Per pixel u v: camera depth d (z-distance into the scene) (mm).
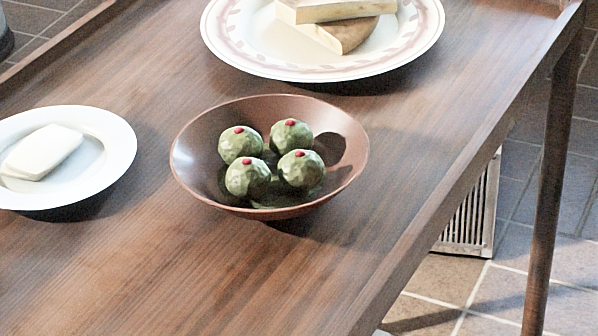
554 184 1281
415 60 1080
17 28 2771
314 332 782
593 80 2442
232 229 880
